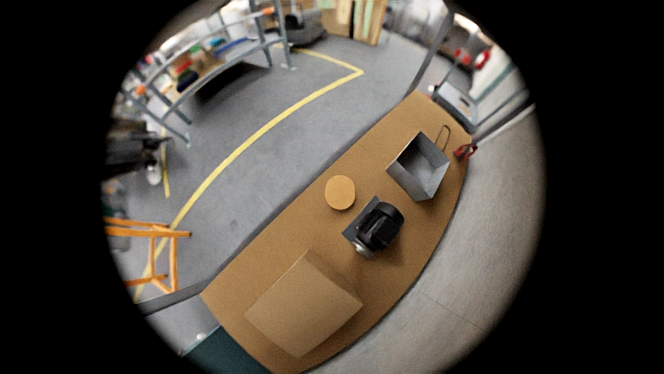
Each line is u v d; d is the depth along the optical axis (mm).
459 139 520
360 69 1021
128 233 180
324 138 737
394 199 423
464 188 487
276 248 377
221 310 287
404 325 253
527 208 120
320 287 242
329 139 734
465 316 129
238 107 865
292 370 209
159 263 459
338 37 1438
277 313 217
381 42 1436
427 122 545
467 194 442
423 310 251
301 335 198
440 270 324
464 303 160
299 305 227
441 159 405
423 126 534
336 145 721
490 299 104
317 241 385
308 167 680
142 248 469
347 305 226
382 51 1259
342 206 394
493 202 268
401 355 161
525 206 129
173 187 653
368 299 320
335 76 963
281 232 393
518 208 153
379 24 992
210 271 495
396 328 263
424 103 598
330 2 934
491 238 210
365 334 321
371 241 288
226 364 154
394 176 428
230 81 1043
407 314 284
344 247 378
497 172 301
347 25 1234
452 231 404
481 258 206
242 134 766
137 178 693
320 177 450
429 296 278
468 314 127
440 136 518
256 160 699
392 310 349
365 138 501
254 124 790
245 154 715
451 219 456
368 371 162
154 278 330
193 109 936
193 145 765
